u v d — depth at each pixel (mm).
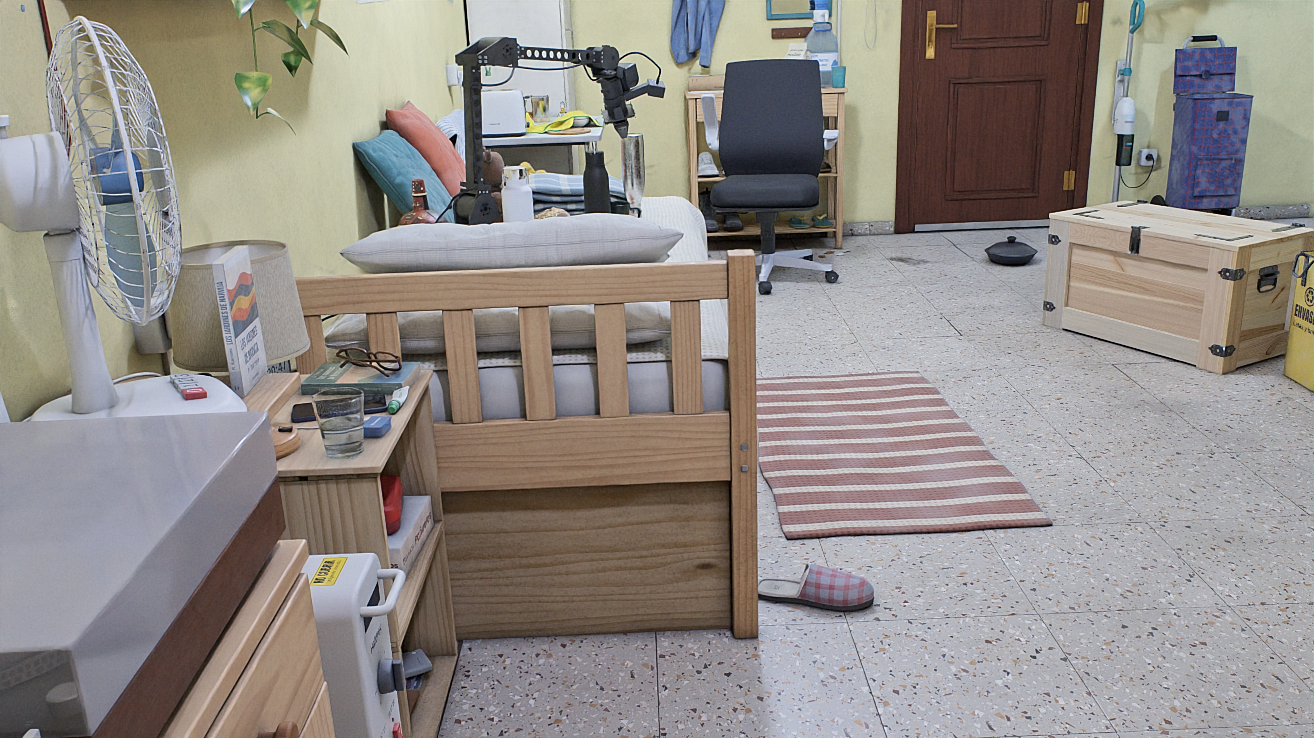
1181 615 2325
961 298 4762
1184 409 3438
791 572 2559
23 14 1432
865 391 3678
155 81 1818
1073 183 6011
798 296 4894
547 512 2247
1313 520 2708
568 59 2994
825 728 2012
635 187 3441
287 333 1611
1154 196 5973
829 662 2210
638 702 2107
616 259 2360
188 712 863
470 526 2254
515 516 2249
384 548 1678
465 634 2332
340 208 2905
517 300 2073
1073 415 3425
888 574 2534
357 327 2147
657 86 3141
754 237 6061
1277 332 3848
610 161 5929
